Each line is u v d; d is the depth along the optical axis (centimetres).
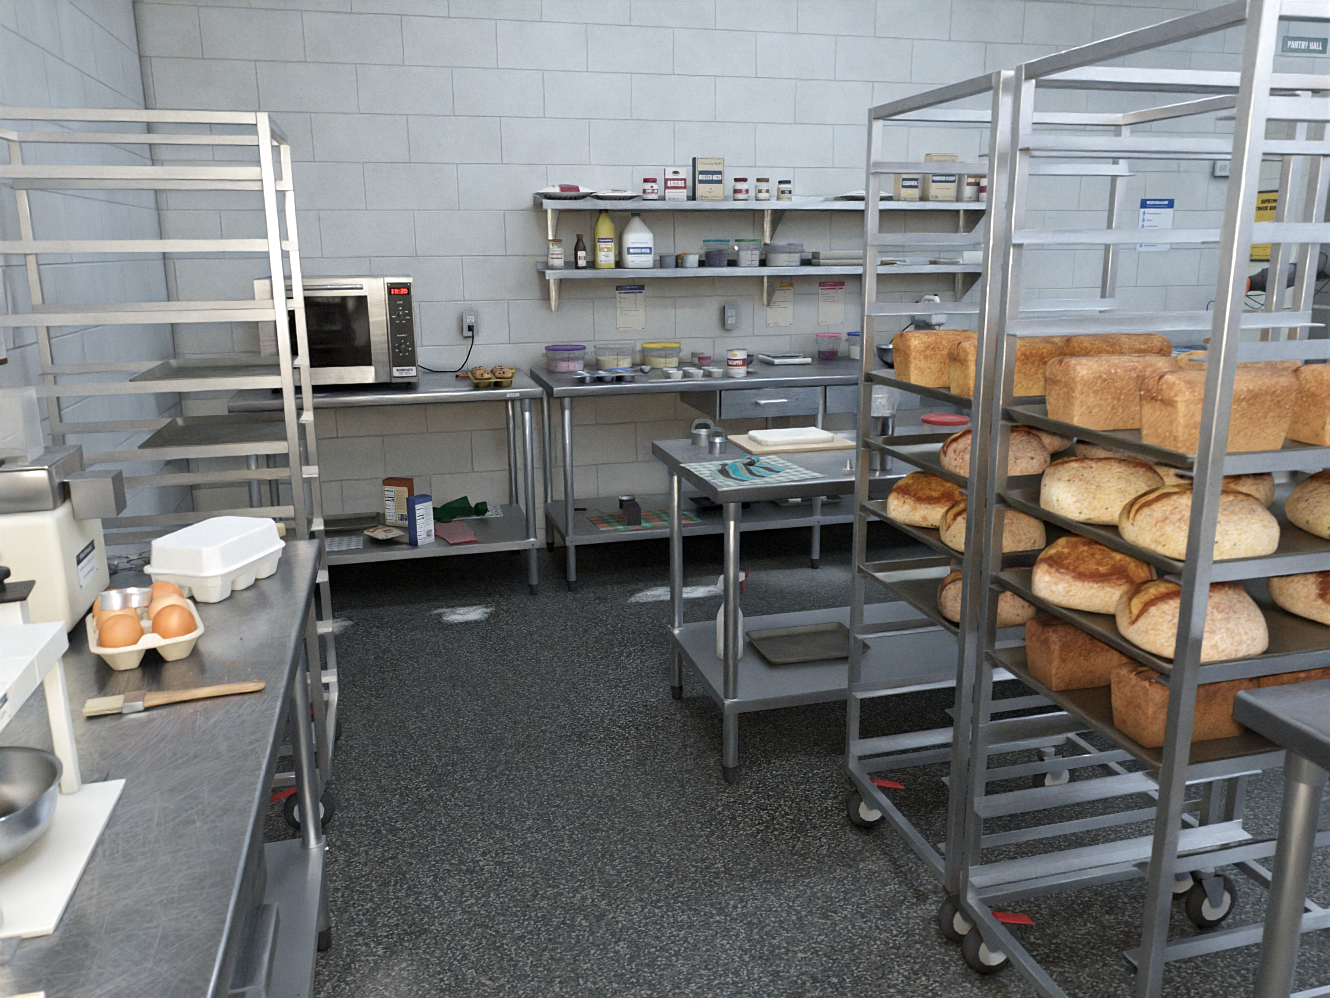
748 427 525.1
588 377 431.1
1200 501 138.2
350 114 445.0
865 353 234.5
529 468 427.8
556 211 460.5
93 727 125.7
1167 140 179.1
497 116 460.6
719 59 480.1
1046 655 179.4
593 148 474.5
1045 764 214.7
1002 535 188.8
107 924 88.9
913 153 515.0
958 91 188.9
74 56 328.8
